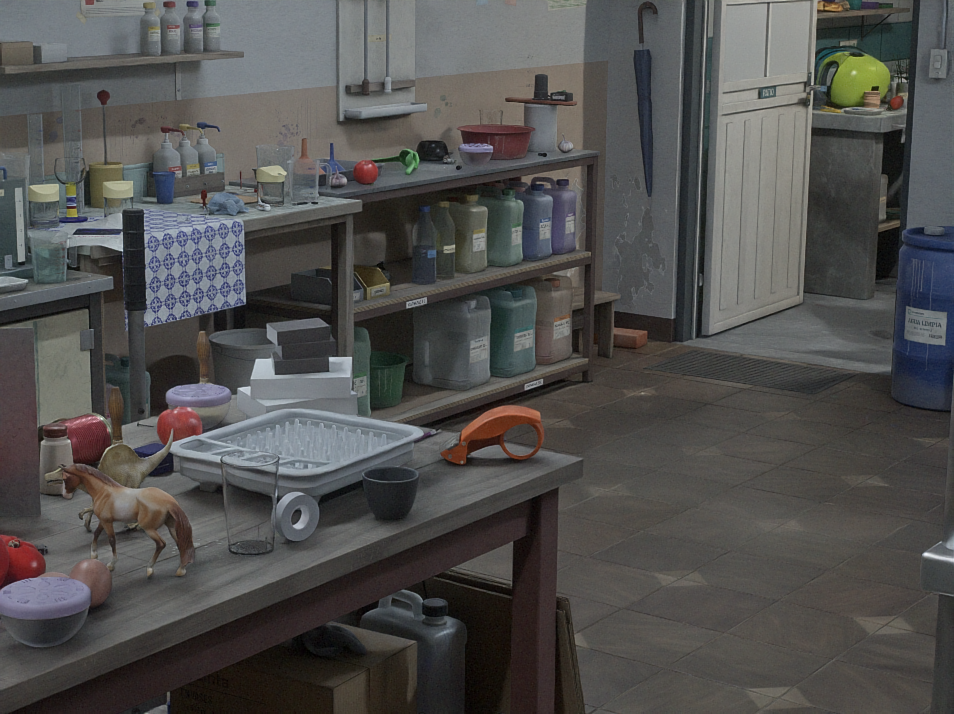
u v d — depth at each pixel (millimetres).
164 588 2701
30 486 3010
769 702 4275
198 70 5974
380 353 6595
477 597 3556
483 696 3669
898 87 9192
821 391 7164
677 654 4549
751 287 8358
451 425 6611
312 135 6460
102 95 5538
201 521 3005
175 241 5169
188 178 5858
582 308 7721
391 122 6800
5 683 2358
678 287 7948
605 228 8069
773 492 5874
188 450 3122
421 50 6885
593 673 4427
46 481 3129
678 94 7758
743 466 6150
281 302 6112
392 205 6870
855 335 8162
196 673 2700
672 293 7935
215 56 5776
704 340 8028
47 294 4681
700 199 7935
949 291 6770
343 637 3385
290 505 2890
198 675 2704
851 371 7495
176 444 3159
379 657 3375
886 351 7858
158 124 5865
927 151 7190
